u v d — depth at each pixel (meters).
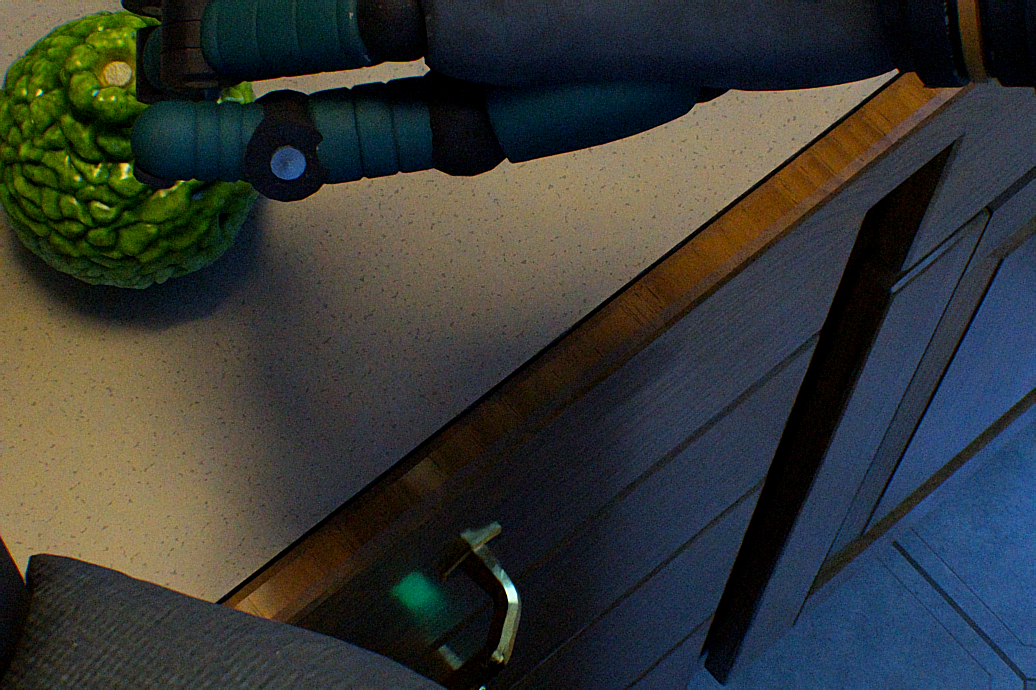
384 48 0.427
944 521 1.571
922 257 0.873
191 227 0.578
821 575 1.355
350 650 0.212
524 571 0.812
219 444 0.596
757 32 0.427
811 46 0.431
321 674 0.204
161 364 0.605
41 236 0.579
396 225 0.624
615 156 0.635
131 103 0.553
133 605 0.219
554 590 0.860
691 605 1.091
